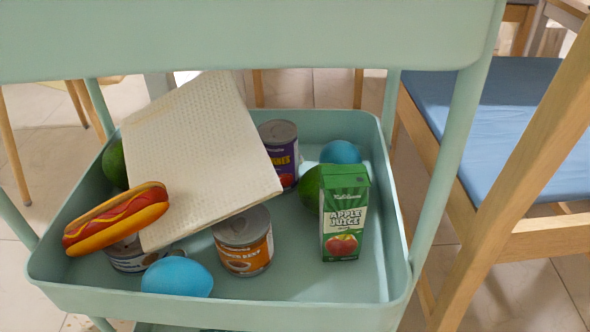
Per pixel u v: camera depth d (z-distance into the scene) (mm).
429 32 148
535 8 1052
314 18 148
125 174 455
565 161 405
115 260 388
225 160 399
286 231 457
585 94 216
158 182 377
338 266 414
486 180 388
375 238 442
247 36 154
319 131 569
